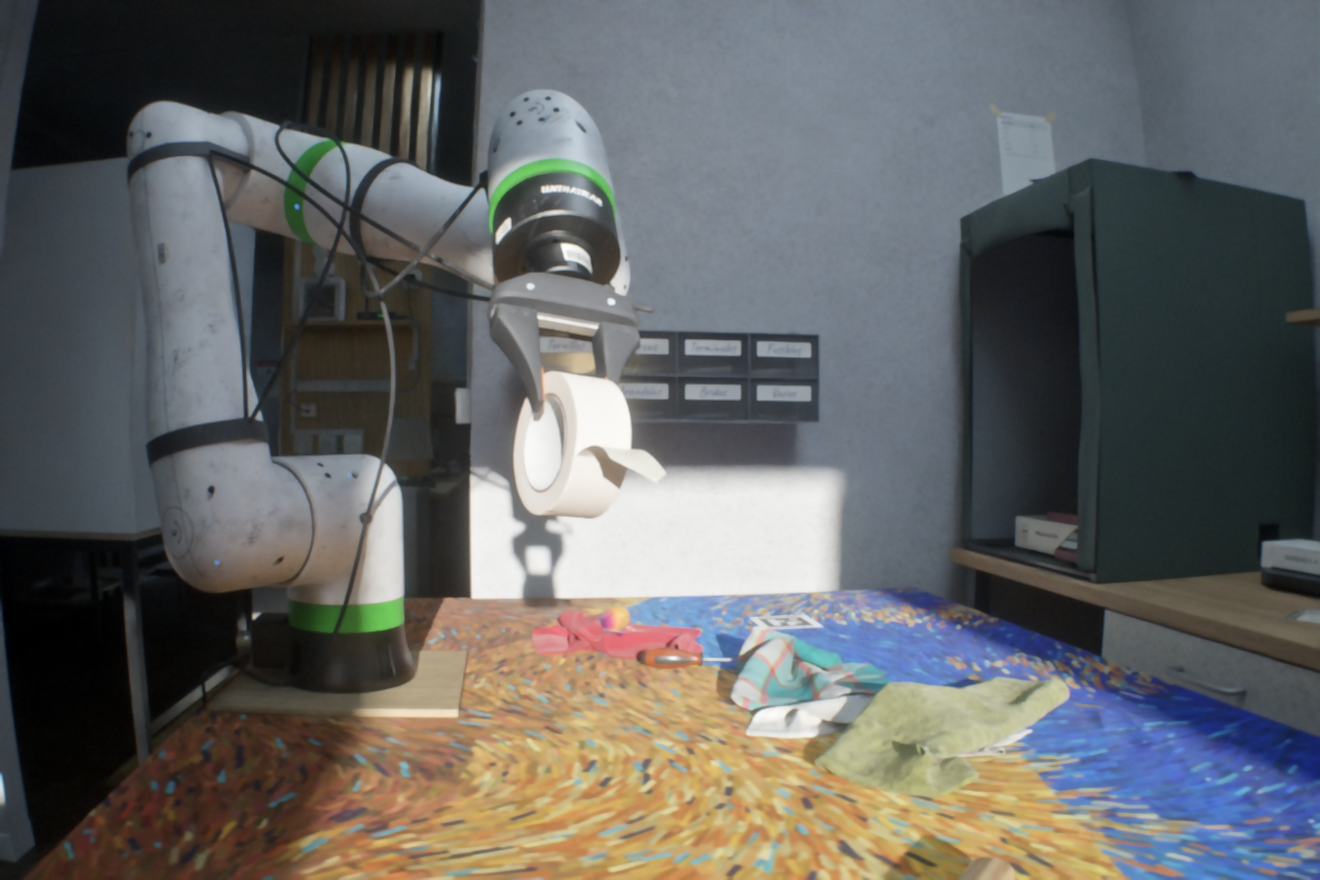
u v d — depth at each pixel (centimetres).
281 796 69.7
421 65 393.0
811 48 197.4
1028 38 204.9
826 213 198.6
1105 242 144.5
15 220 216.5
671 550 195.6
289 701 93.6
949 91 202.1
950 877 57.4
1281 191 162.4
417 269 357.0
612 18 191.3
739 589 197.8
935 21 201.4
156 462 83.9
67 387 219.8
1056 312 198.9
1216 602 124.2
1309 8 144.8
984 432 196.9
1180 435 147.4
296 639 100.1
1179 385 147.1
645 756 84.0
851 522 200.8
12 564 397.8
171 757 75.7
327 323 336.4
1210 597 128.5
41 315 218.4
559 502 61.3
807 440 199.1
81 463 220.8
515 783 76.4
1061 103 206.3
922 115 201.3
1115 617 136.6
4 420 217.7
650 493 194.8
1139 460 146.2
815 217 198.3
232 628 455.4
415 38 354.7
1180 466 147.5
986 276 196.3
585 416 60.4
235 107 427.0
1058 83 206.1
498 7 187.9
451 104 447.6
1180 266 146.8
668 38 193.1
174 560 83.4
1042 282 198.3
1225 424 148.8
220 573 83.6
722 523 197.0
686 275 194.8
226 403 85.6
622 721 94.8
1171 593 133.9
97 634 390.8
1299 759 70.5
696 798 73.7
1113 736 83.7
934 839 63.8
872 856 61.6
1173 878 52.9
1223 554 149.4
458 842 63.8
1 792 175.5
